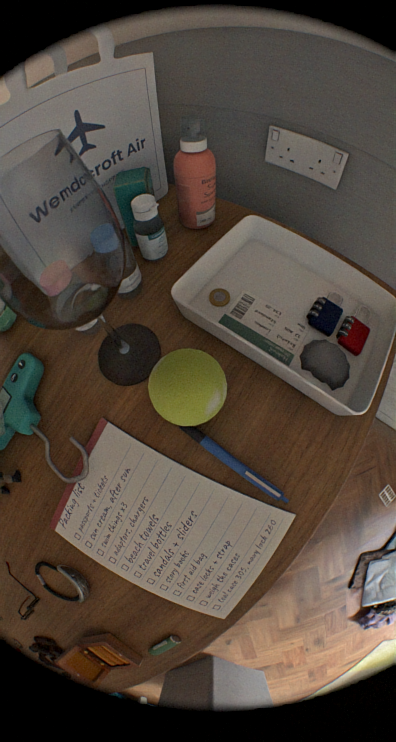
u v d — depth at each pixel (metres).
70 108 0.125
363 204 0.364
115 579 0.179
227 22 0.098
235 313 0.280
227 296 0.285
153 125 0.234
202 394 0.193
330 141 0.289
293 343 0.269
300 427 0.243
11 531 0.184
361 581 0.668
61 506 0.203
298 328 0.275
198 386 0.192
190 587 0.178
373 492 0.851
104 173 0.235
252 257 0.311
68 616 0.144
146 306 0.288
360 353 0.257
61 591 0.161
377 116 0.189
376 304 0.280
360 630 0.533
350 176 0.330
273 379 0.260
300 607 0.659
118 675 0.095
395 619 0.474
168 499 0.214
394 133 0.198
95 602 0.162
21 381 0.226
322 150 0.306
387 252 0.414
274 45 0.139
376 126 0.208
